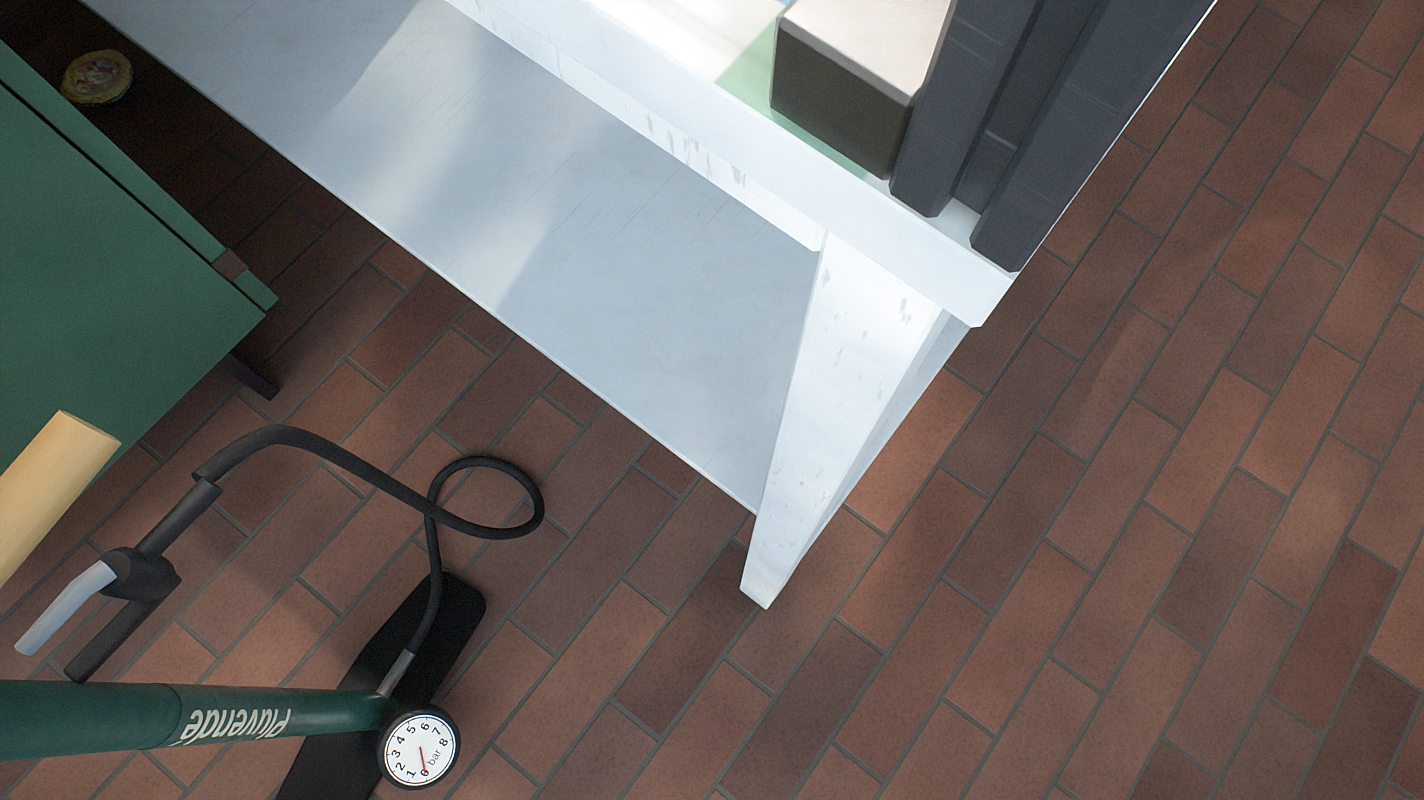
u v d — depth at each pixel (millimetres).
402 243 844
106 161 679
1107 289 1109
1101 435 1046
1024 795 916
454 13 933
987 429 1044
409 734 841
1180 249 1132
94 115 1140
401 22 927
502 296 829
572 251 847
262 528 977
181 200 1104
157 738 523
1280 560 1005
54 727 436
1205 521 1017
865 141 176
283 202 1109
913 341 250
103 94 1119
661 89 207
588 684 936
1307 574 1001
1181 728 942
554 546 982
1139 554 1002
